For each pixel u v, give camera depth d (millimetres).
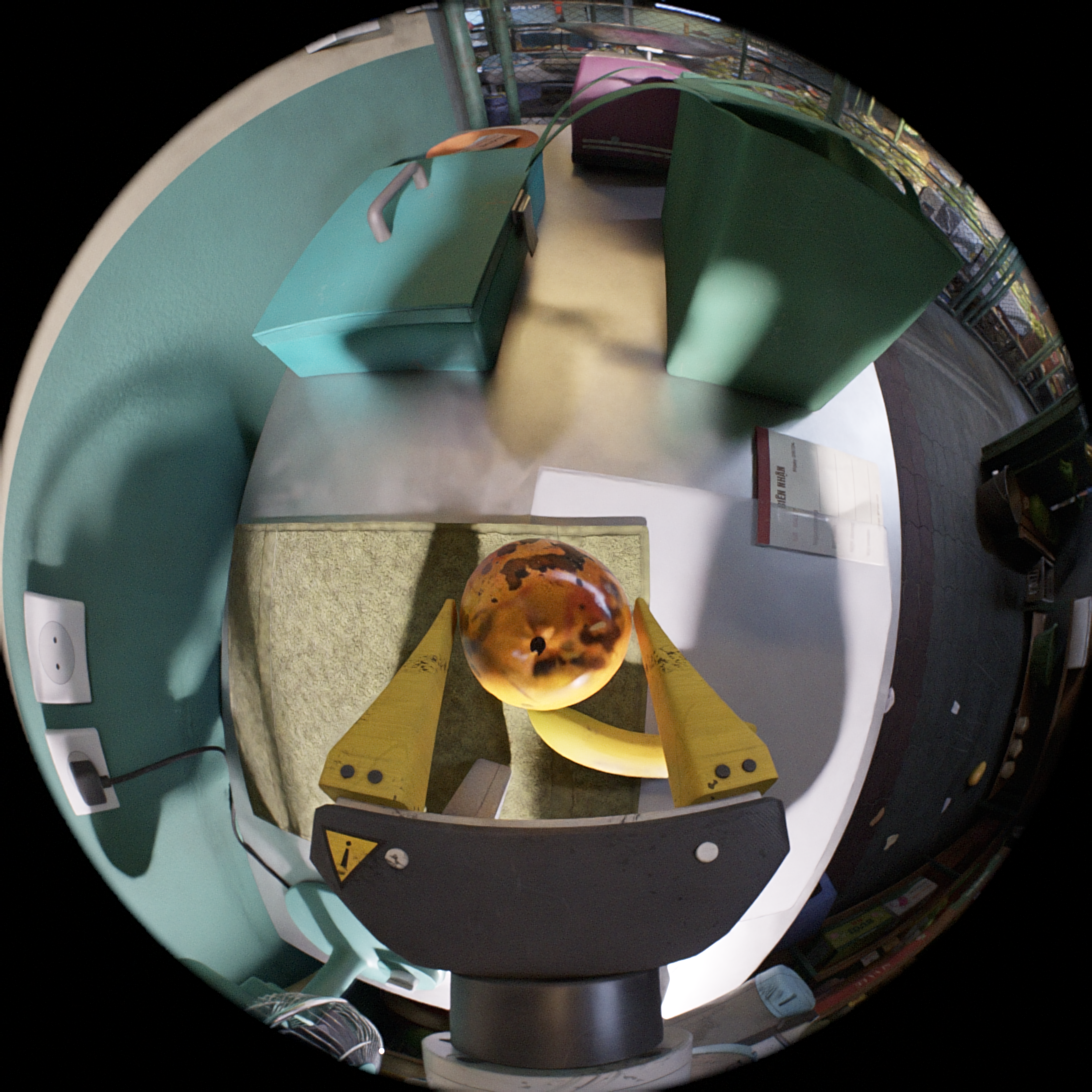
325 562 290
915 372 1130
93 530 135
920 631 968
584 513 289
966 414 1082
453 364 302
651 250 330
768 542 274
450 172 262
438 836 71
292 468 311
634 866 65
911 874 628
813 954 551
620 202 348
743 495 284
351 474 305
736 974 191
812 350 213
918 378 1125
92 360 88
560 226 342
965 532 1001
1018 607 881
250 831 255
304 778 262
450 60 238
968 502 1018
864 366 202
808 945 637
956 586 973
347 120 205
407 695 116
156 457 204
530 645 160
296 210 252
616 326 313
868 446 284
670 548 281
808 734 250
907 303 123
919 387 1117
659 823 75
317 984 107
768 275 163
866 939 404
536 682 155
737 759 92
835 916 670
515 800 254
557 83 1958
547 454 297
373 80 161
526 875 64
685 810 86
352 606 283
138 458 181
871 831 839
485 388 309
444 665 142
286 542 295
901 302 126
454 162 267
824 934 610
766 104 66
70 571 106
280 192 208
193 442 249
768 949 198
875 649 256
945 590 978
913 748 887
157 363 172
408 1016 327
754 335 221
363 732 100
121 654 165
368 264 239
